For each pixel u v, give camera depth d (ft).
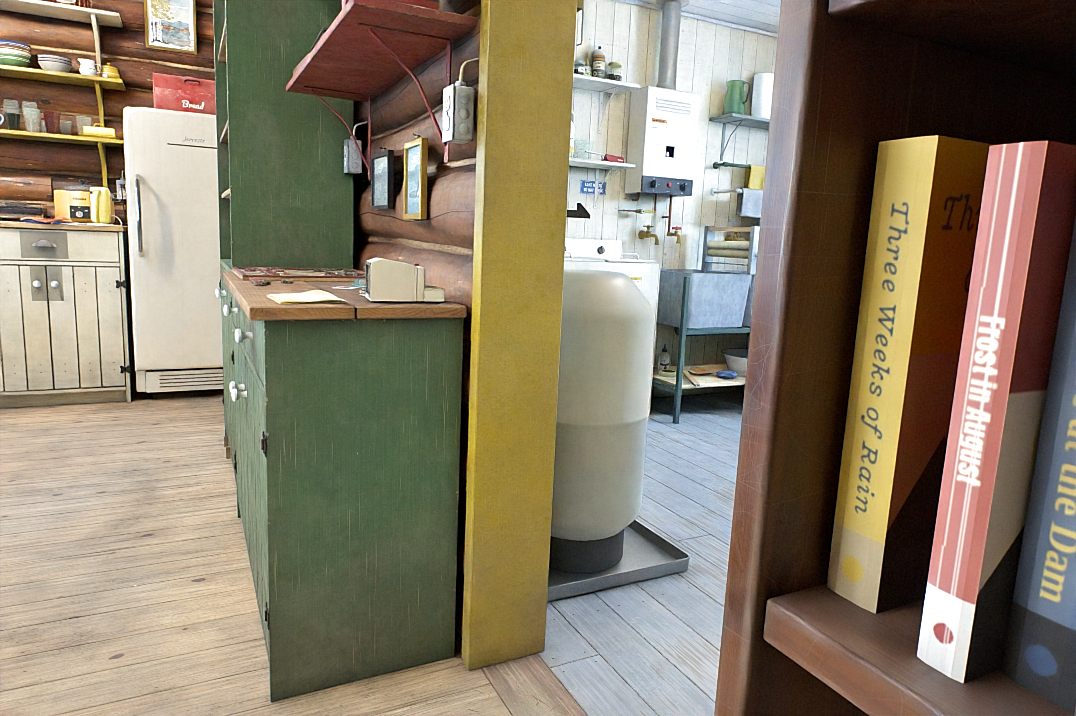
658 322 12.555
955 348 1.017
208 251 11.872
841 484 1.079
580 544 6.415
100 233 11.264
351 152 7.329
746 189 13.319
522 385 4.779
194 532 6.991
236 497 7.938
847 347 1.063
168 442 9.809
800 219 0.976
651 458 10.059
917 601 1.076
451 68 5.017
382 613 4.798
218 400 12.273
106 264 11.371
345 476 4.523
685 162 12.773
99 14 11.882
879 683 0.892
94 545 6.618
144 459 9.066
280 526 4.386
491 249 4.514
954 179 0.954
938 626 0.897
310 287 5.532
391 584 4.793
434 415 4.734
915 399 0.994
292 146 7.237
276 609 4.460
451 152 5.254
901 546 1.035
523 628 5.111
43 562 6.249
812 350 1.029
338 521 4.551
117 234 11.375
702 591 6.262
